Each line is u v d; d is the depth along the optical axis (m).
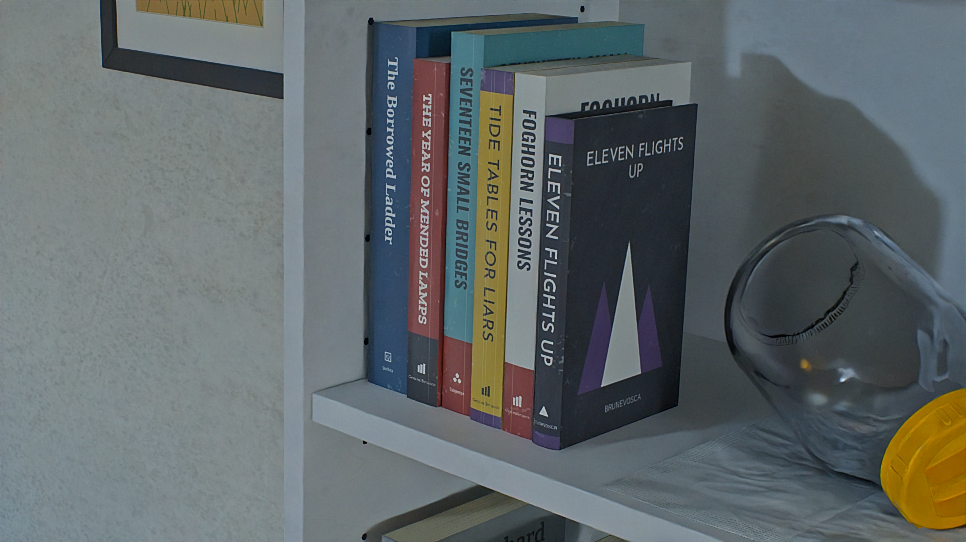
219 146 1.436
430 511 1.009
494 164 0.826
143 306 1.565
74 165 1.611
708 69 1.011
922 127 0.914
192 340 1.516
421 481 0.996
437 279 0.871
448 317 0.874
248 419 1.474
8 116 1.687
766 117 0.987
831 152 0.958
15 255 1.724
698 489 0.777
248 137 1.405
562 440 0.828
